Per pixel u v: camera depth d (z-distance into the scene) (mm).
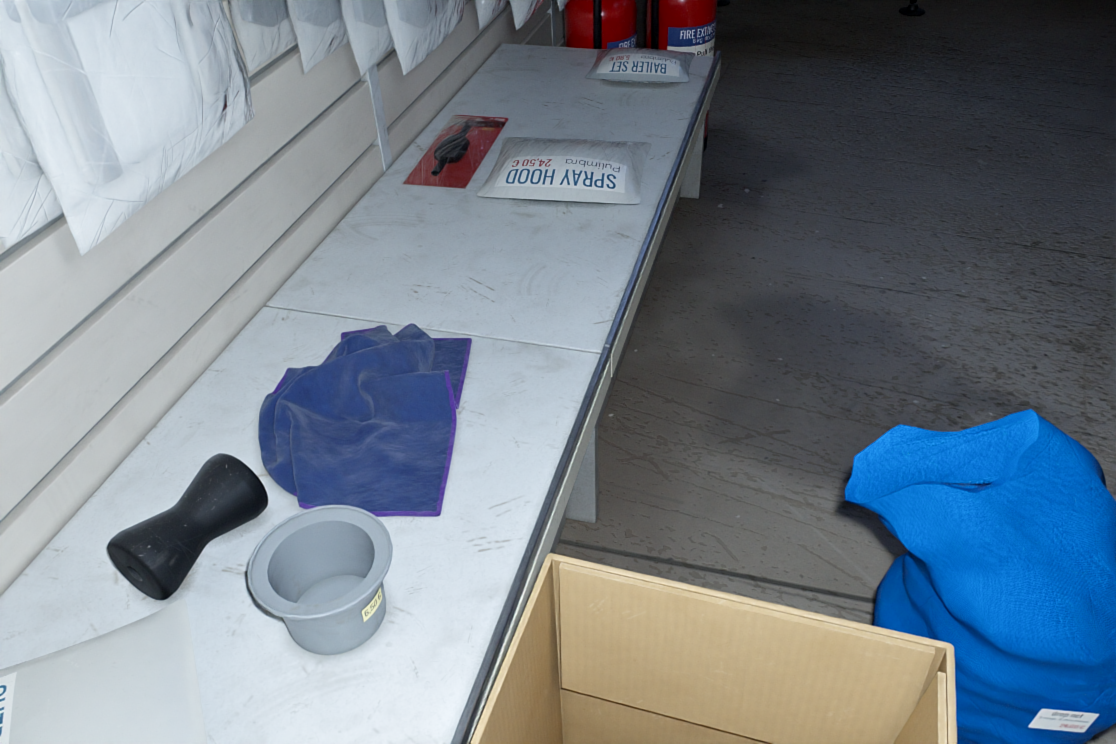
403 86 1434
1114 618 683
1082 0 2831
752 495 1256
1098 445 1308
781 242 1773
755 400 1411
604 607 682
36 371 805
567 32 1854
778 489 1263
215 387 1007
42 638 755
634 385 1449
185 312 988
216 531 800
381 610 745
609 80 1638
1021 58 2474
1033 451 668
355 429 935
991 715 757
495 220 1276
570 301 1114
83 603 782
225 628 757
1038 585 674
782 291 1641
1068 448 674
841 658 635
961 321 1552
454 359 1027
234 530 841
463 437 929
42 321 798
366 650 735
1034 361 1461
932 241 1756
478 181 1371
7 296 758
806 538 1193
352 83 1274
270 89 1083
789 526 1210
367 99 1324
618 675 725
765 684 676
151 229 917
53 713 647
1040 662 681
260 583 702
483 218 1282
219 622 762
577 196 1262
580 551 1189
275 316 1110
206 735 682
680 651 685
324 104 1208
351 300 1132
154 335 944
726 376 1459
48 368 812
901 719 652
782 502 1244
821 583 1136
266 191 1106
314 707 697
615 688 736
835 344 1514
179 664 700
